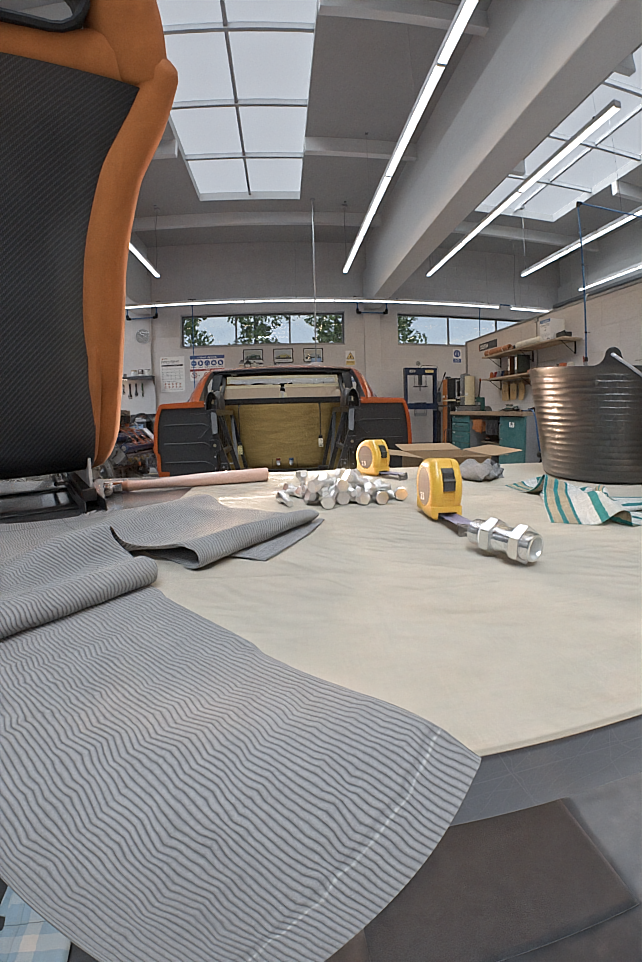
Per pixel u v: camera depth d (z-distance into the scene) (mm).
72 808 122
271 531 439
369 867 122
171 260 7651
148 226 6295
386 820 130
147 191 5448
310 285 7992
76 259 476
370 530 488
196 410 2993
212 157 4857
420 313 8290
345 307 8117
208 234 7230
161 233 6982
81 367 546
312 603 301
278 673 209
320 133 4386
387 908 497
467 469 808
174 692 189
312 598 310
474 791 152
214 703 181
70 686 187
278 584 337
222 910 113
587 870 507
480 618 266
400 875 120
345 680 208
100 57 368
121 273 521
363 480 651
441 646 236
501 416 4417
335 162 5042
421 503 551
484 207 6357
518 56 2155
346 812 132
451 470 506
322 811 132
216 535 388
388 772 142
